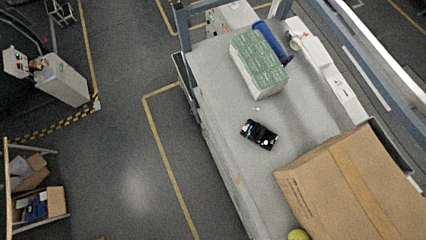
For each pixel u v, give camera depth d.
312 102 0.822
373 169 0.522
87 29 3.152
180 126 2.594
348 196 0.502
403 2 3.229
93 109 2.690
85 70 2.894
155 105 2.689
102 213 2.266
